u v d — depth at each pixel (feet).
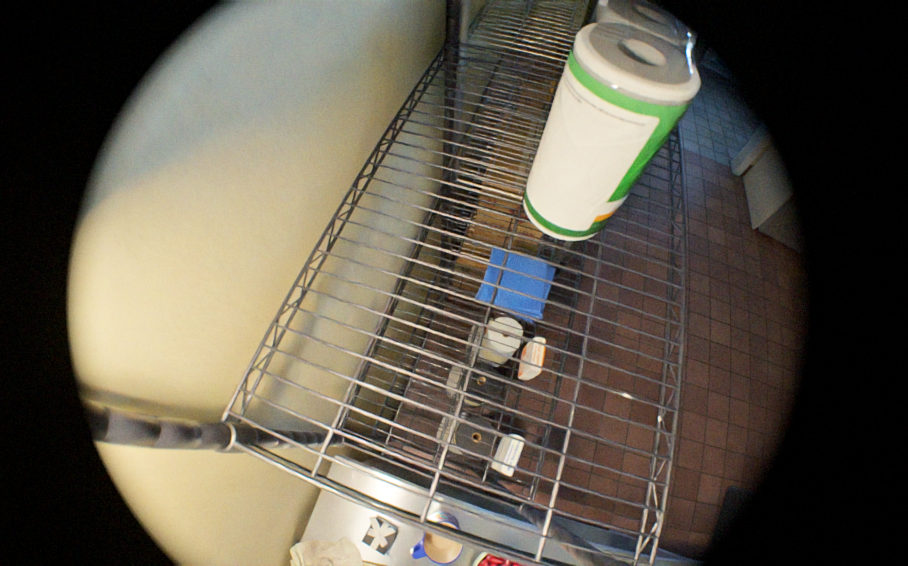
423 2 1.512
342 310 1.867
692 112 8.763
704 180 7.590
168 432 0.702
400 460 5.074
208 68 0.636
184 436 0.757
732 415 5.302
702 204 7.258
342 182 1.419
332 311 1.742
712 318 6.071
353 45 1.127
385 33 1.302
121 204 0.562
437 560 1.926
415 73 1.757
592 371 5.659
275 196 1.033
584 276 6.415
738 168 7.554
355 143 1.411
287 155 1.020
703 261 6.605
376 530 2.121
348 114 1.276
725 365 5.683
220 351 0.998
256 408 1.296
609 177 0.935
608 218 1.164
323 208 1.340
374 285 2.268
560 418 5.342
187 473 0.966
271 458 0.957
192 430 0.792
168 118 0.596
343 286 1.778
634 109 0.726
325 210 1.360
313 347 1.653
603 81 0.717
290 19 0.799
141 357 0.712
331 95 1.124
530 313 2.513
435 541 2.192
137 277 0.651
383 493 2.341
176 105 0.601
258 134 0.869
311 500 2.337
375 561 2.151
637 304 6.181
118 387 0.658
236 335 1.055
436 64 2.016
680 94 0.677
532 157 3.670
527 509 1.940
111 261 0.576
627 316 6.080
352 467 0.945
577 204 1.070
